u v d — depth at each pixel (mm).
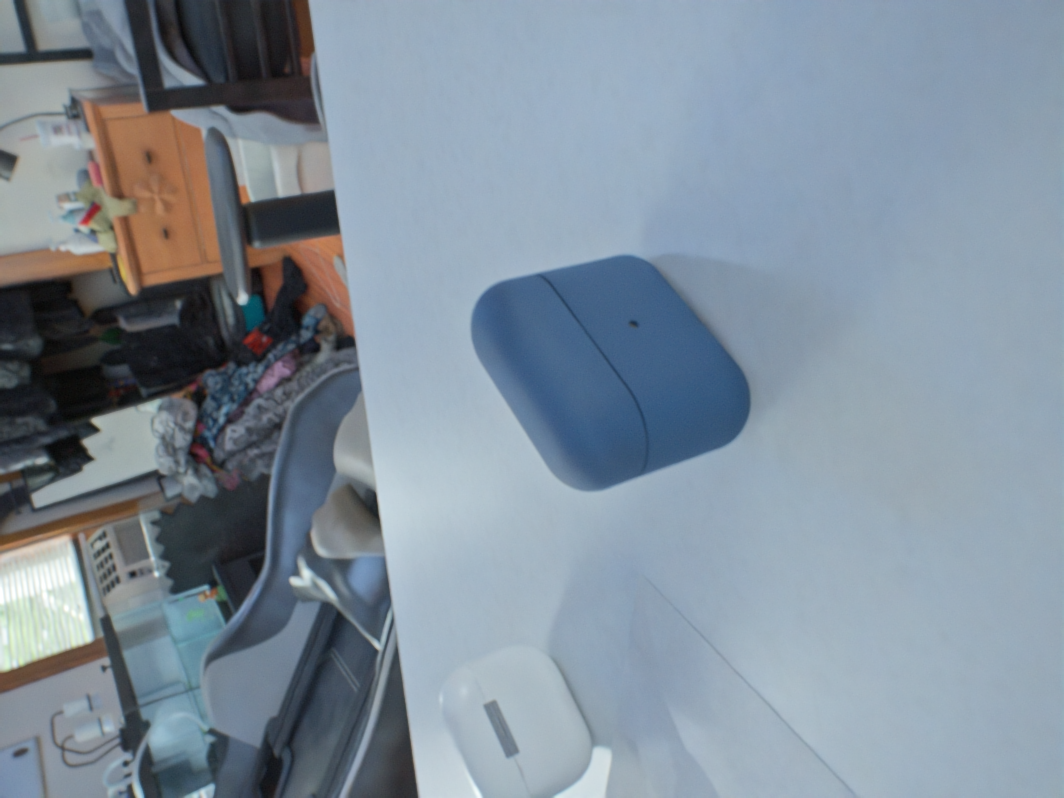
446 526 396
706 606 234
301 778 1177
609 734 306
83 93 3520
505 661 319
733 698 234
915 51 142
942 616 166
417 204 331
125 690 2189
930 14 138
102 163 3222
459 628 418
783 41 164
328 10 358
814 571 194
